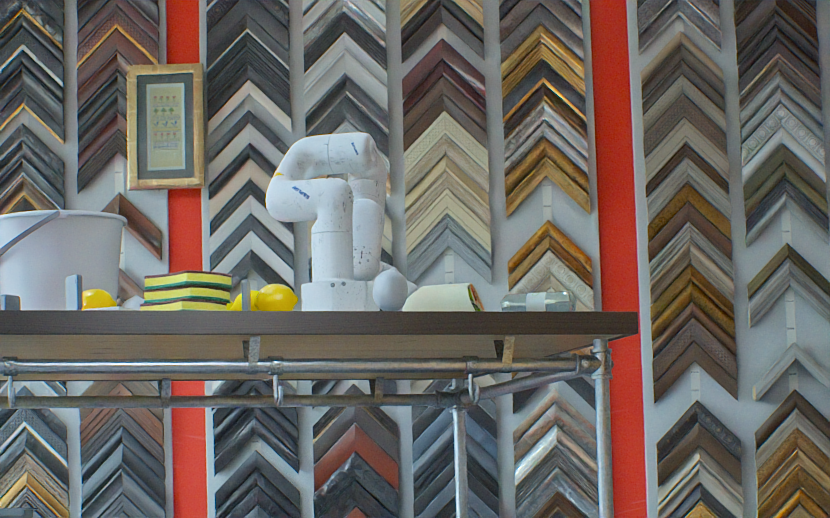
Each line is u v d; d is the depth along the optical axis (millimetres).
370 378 5189
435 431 5975
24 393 6008
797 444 5945
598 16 6123
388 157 6057
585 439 5963
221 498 5964
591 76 6092
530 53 6103
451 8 6100
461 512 5149
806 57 6063
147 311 4036
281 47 6095
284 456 5964
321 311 4124
